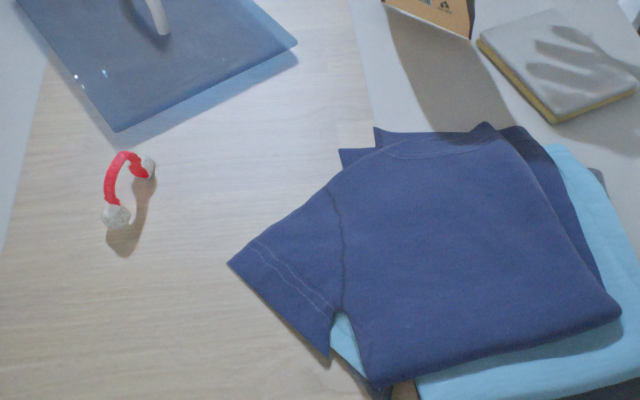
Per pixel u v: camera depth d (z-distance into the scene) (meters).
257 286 0.311
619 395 0.265
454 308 0.273
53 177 0.357
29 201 0.347
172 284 0.315
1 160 0.367
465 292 0.279
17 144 0.374
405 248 0.300
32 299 0.311
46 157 0.366
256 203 0.345
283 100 0.394
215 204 0.345
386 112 0.389
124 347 0.295
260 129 0.379
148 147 0.370
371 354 0.271
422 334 0.268
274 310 0.306
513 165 0.318
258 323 0.302
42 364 0.290
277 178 0.356
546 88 0.383
